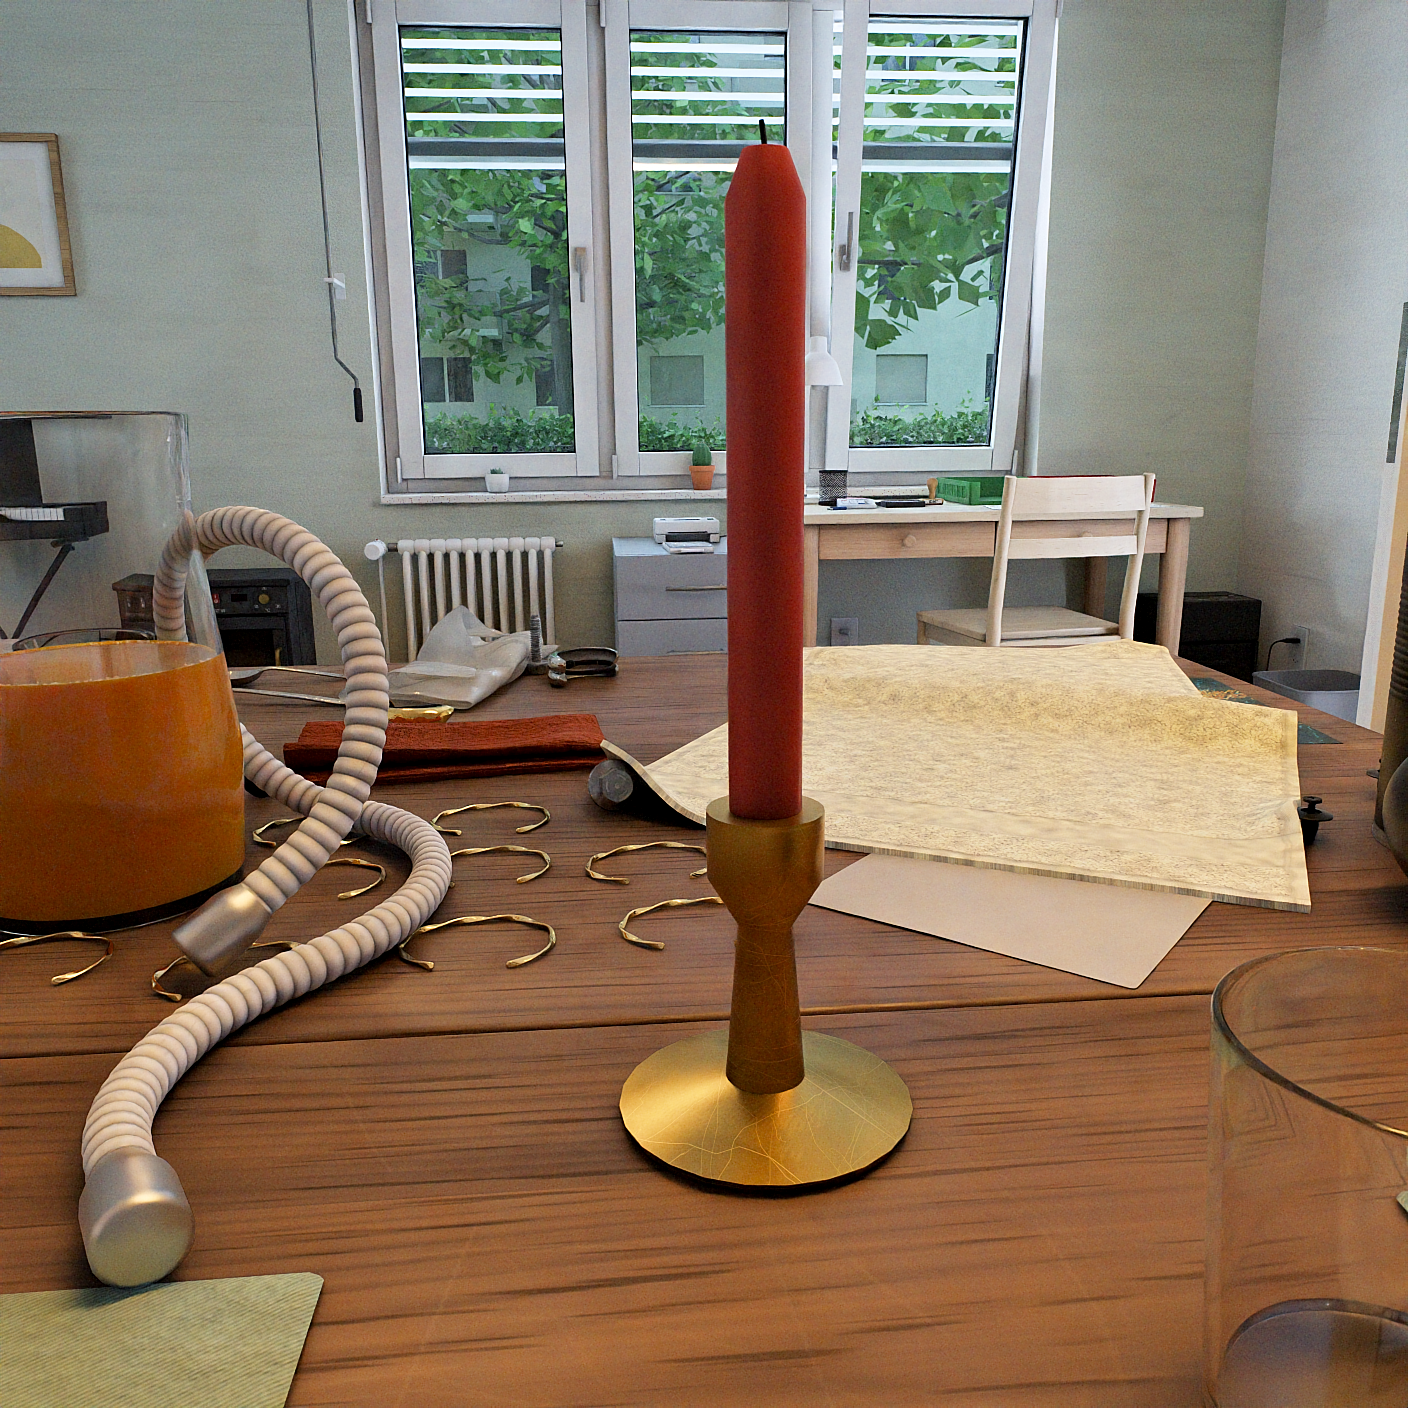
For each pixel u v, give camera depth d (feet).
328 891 1.774
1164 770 2.302
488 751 2.362
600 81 11.407
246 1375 0.850
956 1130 1.152
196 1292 0.933
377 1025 1.369
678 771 2.332
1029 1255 0.977
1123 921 1.625
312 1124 1.174
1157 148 11.653
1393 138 10.008
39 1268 0.975
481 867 1.865
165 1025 1.255
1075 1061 1.275
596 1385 0.849
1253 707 2.514
